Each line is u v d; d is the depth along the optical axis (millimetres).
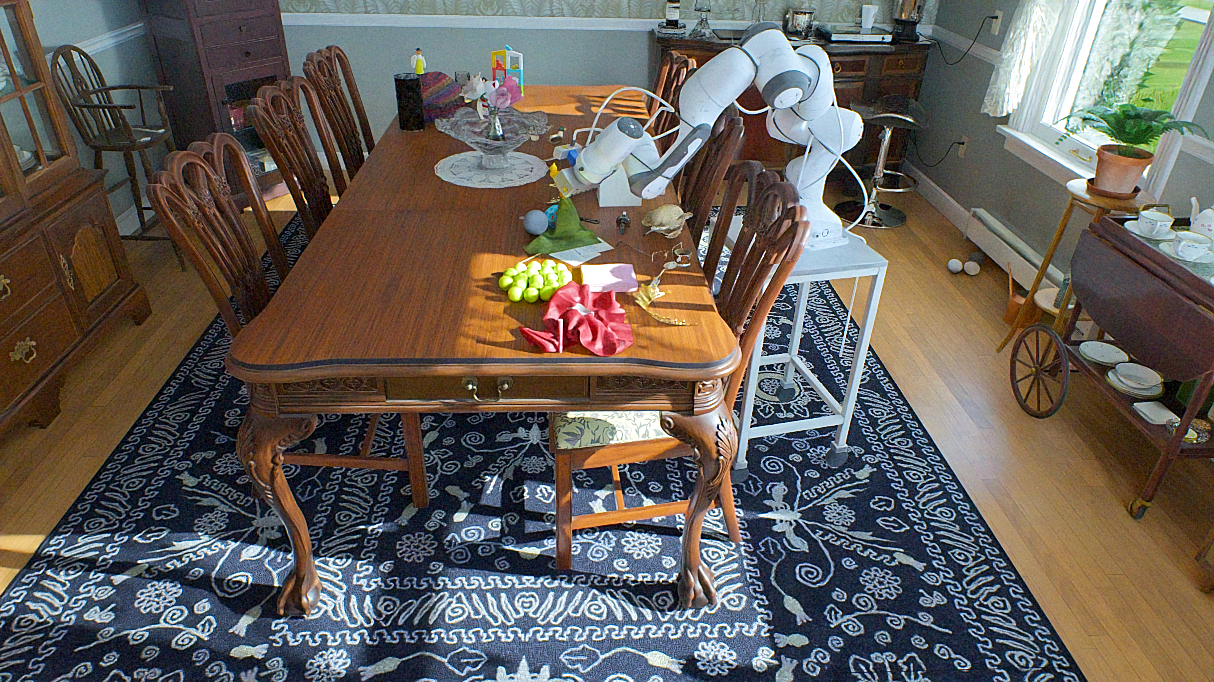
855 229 4250
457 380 1667
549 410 1705
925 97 4707
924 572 2150
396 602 2020
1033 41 3581
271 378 1579
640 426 1955
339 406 1681
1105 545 2260
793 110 1970
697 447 1733
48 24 3347
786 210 1841
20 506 2289
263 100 2539
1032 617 2026
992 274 3806
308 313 1761
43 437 2564
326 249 2055
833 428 2703
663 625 1978
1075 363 2614
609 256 2060
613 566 2143
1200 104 2666
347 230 2165
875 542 2243
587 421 1955
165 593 2025
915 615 2023
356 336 1681
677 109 2998
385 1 4393
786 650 1923
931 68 4629
